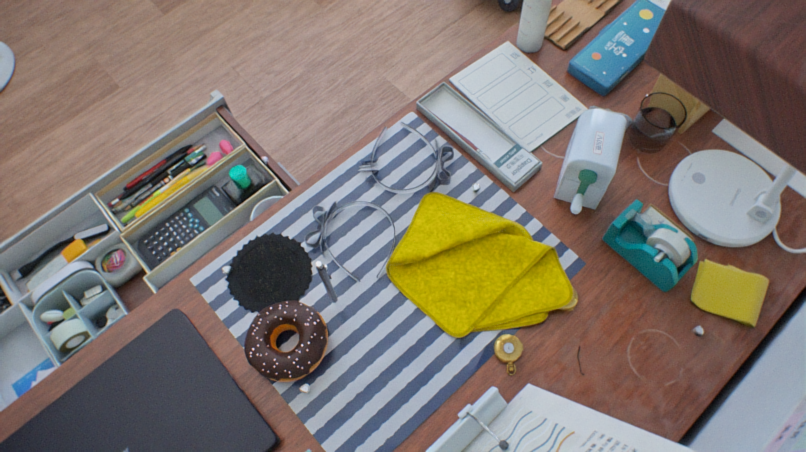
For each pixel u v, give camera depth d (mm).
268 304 760
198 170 983
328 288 689
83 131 1826
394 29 1990
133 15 2053
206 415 682
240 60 1943
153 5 2073
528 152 843
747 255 781
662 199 822
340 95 1865
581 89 914
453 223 790
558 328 741
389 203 827
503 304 752
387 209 823
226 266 778
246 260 791
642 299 756
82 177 1747
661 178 838
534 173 842
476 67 931
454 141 874
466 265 773
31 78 1932
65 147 1799
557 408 594
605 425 524
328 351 733
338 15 2026
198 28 2015
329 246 798
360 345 735
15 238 886
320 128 1808
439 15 2016
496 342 721
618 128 744
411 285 768
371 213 820
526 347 731
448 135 876
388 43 1962
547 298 747
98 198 934
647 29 935
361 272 780
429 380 715
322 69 1916
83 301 879
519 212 817
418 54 1937
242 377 722
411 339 737
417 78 1890
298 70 1917
